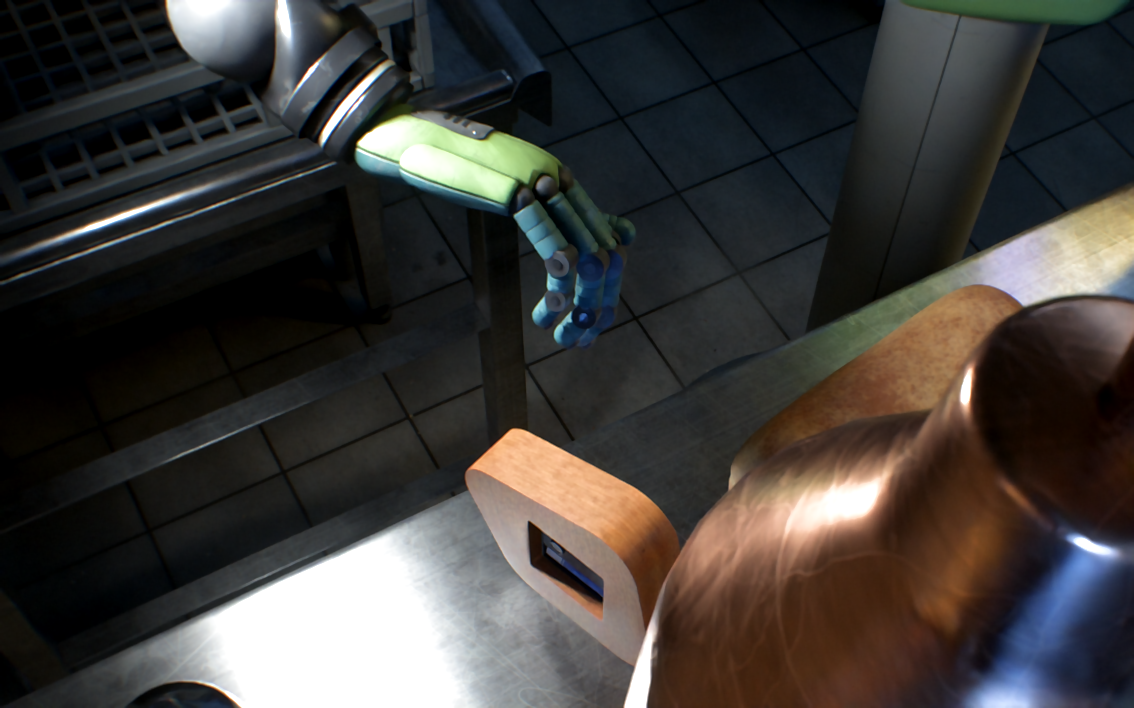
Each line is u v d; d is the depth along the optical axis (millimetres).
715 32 2577
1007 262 1033
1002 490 247
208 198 1089
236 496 1962
